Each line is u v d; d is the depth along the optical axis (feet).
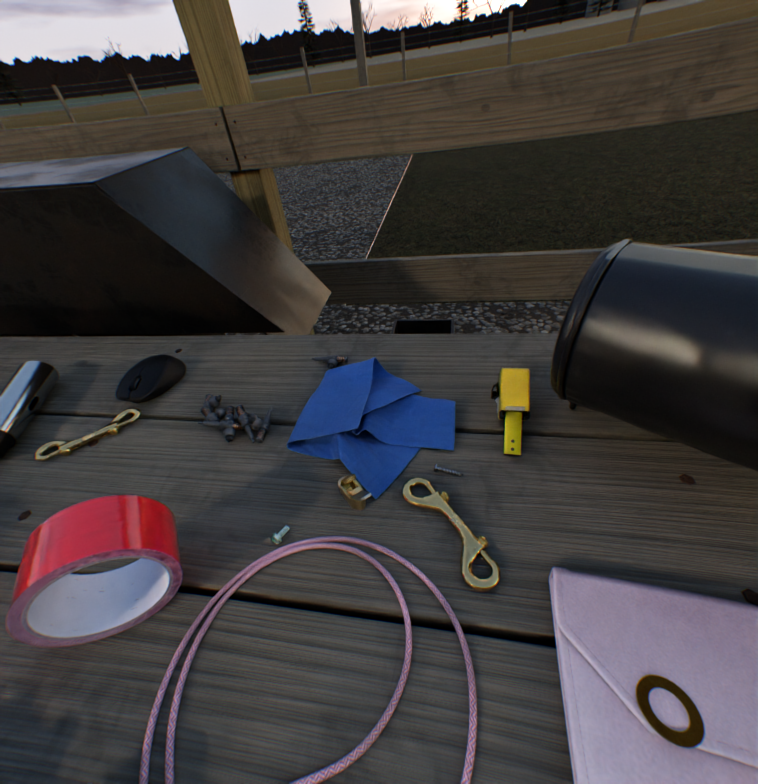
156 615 1.004
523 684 0.811
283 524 1.162
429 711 0.796
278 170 14.633
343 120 2.968
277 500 1.229
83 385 1.855
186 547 1.142
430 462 1.271
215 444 1.450
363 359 1.744
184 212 2.193
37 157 3.572
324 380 1.549
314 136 3.071
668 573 0.939
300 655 0.896
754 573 0.924
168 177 2.221
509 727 0.766
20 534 1.252
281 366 1.778
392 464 1.271
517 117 2.779
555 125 2.773
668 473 1.138
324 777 0.737
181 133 3.224
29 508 1.327
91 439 1.526
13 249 2.163
